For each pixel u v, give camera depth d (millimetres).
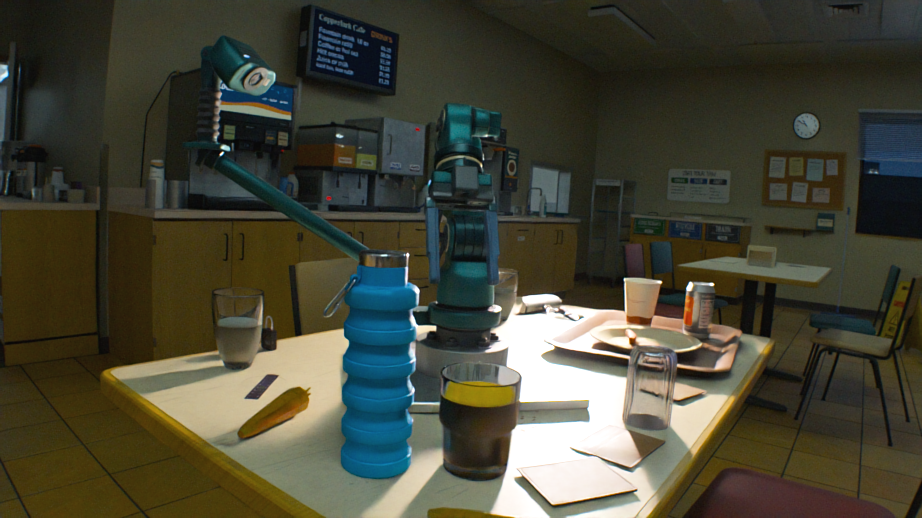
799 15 4823
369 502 502
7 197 3364
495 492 537
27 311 2787
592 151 8044
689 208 7318
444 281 859
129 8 3057
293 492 506
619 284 7835
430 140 5218
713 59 6661
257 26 3771
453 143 769
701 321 1234
